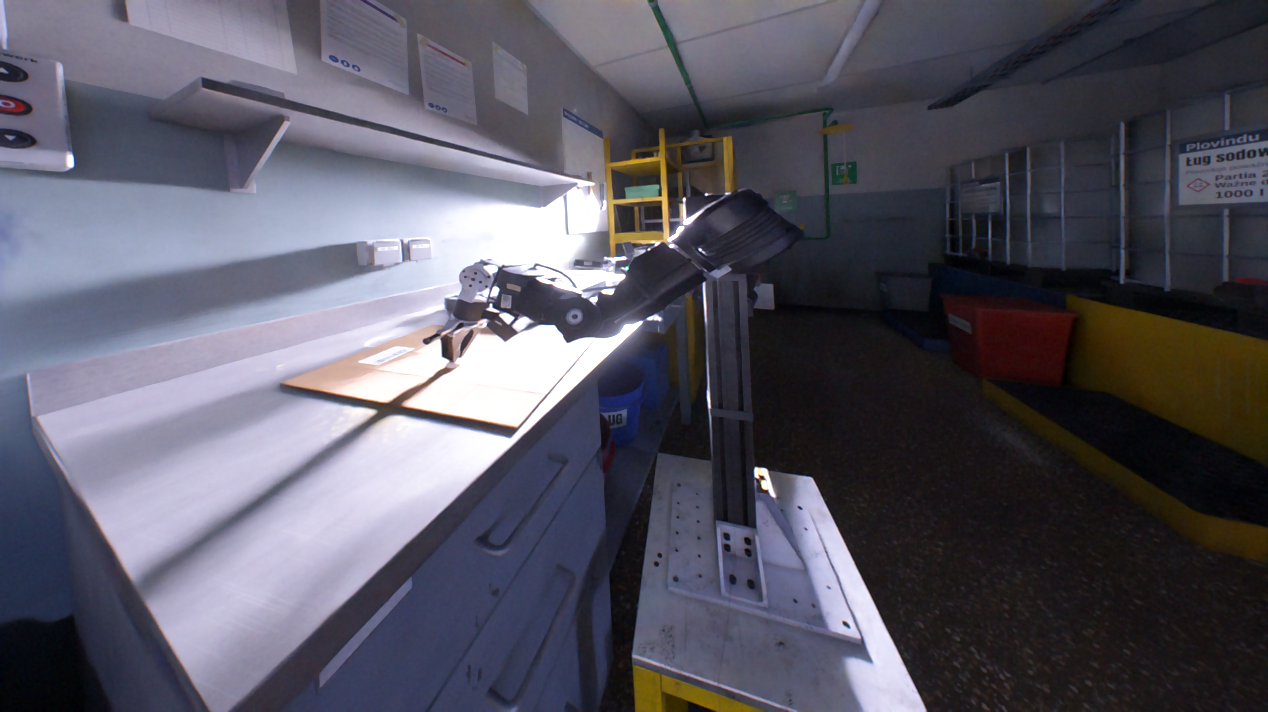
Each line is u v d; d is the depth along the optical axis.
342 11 0.781
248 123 0.552
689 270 0.336
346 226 0.773
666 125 3.310
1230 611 0.696
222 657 0.173
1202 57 2.056
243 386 0.488
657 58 1.967
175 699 0.171
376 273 0.831
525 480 0.390
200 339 0.551
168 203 0.536
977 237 2.244
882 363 1.927
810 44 1.866
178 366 0.529
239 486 0.292
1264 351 0.988
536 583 0.401
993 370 1.649
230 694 0.159
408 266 0.909
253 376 0.522
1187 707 0.564
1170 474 0.955
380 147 0.734
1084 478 1.053
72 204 0.460
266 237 0.644
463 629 0.301
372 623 0.231
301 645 0.178
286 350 0.637
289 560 0.224
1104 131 2.387
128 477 0.308
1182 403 1.182
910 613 0.711
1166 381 1.225
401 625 0.250
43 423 0.405
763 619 0.426
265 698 0.163
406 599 0.254
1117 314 1.380
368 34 0.834
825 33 1.761
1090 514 0.928
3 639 0.407
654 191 2.148
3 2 0.422
